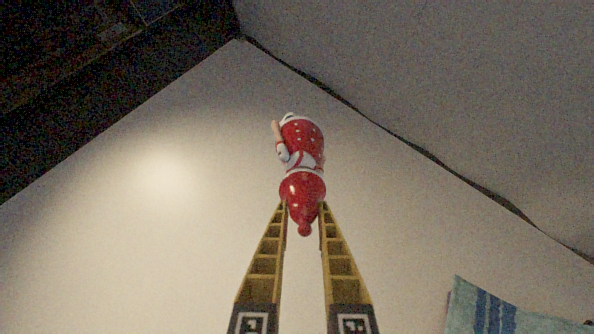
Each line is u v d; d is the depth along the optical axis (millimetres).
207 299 472
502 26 313
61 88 2030
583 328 360
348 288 126
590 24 261
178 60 2083
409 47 415
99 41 1982
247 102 675
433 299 448
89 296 488
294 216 163
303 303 459
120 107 1899
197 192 569
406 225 507
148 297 481
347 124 623
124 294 486
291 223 524
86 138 1791
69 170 618
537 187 446
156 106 690
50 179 610
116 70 2080
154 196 572
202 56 2085
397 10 388
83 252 527
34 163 1726
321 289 467
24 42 1818
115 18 2101
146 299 479
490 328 389
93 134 1803
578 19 266
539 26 292
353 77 574
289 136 241
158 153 622
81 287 497
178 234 530
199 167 597
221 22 2265
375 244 495
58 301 488
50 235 548
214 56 762
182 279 491
